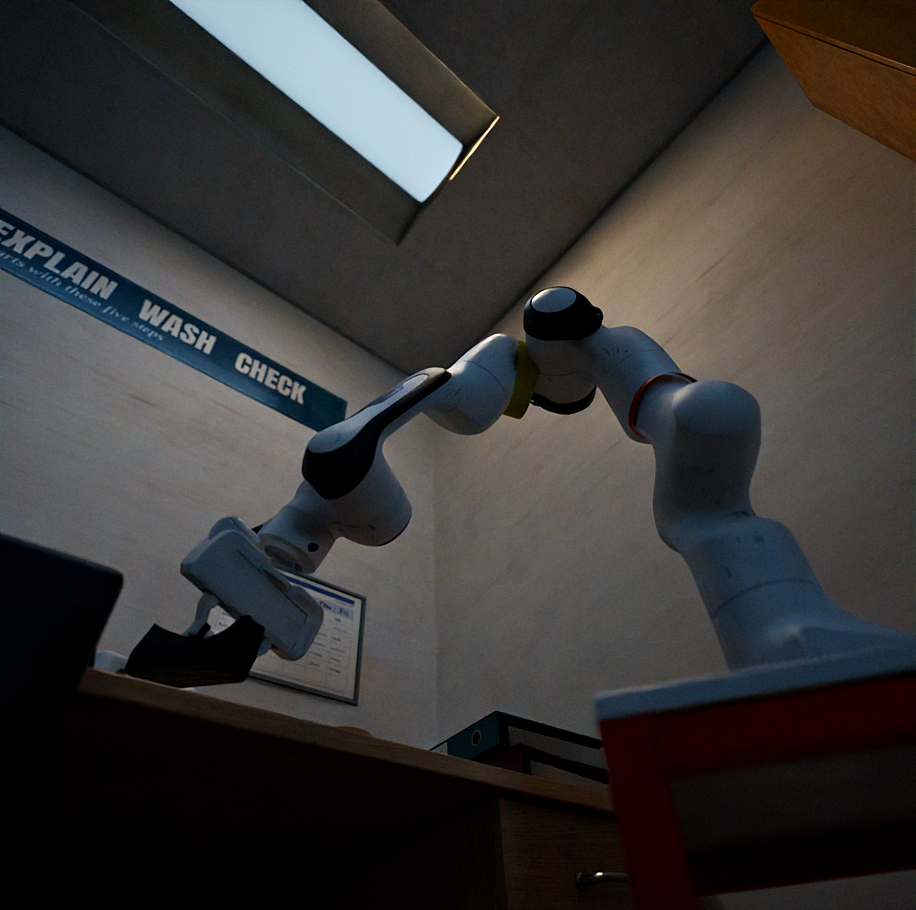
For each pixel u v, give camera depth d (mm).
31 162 1924
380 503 762
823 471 1130
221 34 1841
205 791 718
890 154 1341
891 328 1152
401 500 795
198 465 1657
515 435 2042
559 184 2184
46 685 442
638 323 1786
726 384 653
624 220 2119
